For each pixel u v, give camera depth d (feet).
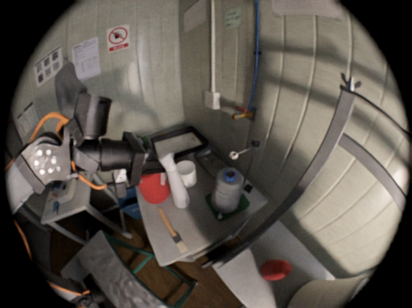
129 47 1.569
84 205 1.423
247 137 1.619
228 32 1.012
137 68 2.001
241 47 1.019
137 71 2.046
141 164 0.608
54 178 0.217
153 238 1.128
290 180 1.182
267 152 1.389
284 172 1.236
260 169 1.593
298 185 0.638
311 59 0.511
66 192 1.320
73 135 0.283
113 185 0.676
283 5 0.321
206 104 2.007
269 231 0.805
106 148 0.487
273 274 0.426
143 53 1.844
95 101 0.356
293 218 1.229
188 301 1.608
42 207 1.690
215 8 0.856
